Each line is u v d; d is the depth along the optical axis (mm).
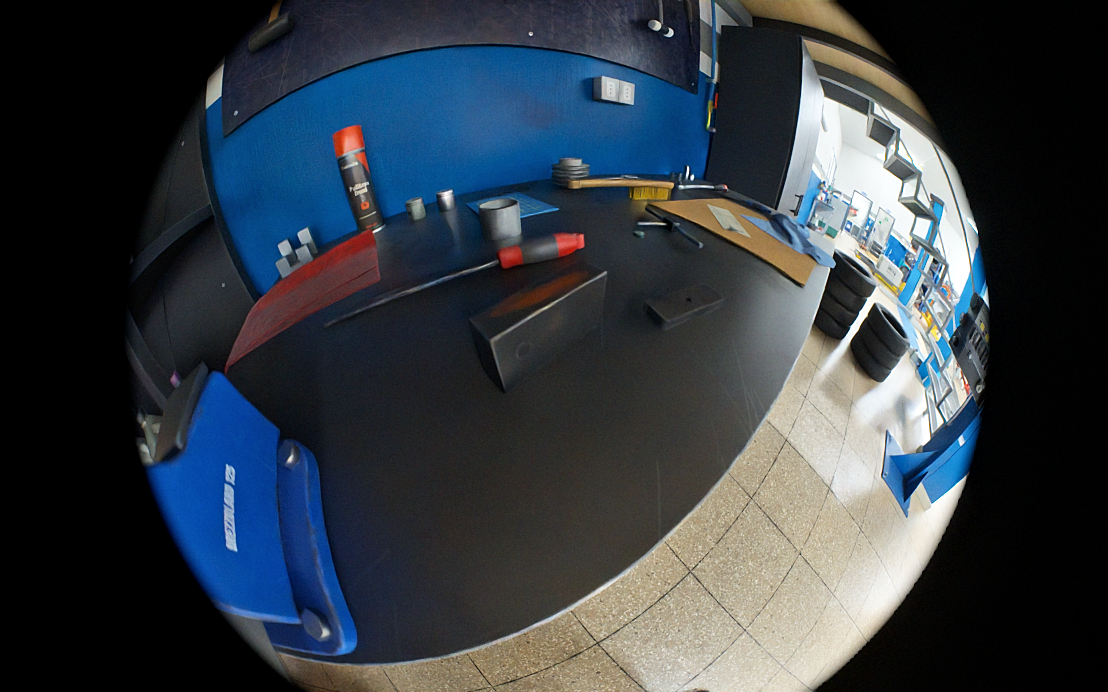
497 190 590
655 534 100
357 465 119
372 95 311
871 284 913
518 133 570
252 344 194
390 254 336
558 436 142
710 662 268
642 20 394
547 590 82
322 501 97
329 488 104
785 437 879
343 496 103
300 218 376
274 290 263
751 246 355
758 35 333
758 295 250
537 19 329
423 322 217
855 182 4366
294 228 377
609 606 520
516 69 436
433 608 69
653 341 197
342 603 52
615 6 338
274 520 61
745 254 335
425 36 260
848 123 2332
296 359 181
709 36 488
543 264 286
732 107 718
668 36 429
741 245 352
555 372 176
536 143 615
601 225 381
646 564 617
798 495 664
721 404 152
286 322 225
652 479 121
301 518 73
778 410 991
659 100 677
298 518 73
